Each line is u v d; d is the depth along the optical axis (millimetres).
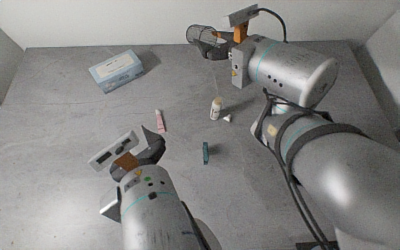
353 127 253
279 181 793
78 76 1001
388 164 188
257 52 394
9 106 922
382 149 198
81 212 735
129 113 915
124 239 257
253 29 1127
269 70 375
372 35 1207
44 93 955
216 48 482
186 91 971
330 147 226
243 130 886
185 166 814
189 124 895
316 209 751
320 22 1105
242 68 410
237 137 871
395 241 142
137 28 1085
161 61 1050
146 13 1005
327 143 234
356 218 173
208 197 764
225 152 841
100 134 868
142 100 946
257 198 765
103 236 703
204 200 759
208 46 503
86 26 1058
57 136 862
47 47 1081
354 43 1264
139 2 951
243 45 401
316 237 273
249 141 864
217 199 761
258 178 797
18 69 1014
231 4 983
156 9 988
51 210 737
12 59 1108
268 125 409
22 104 927
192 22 1066
